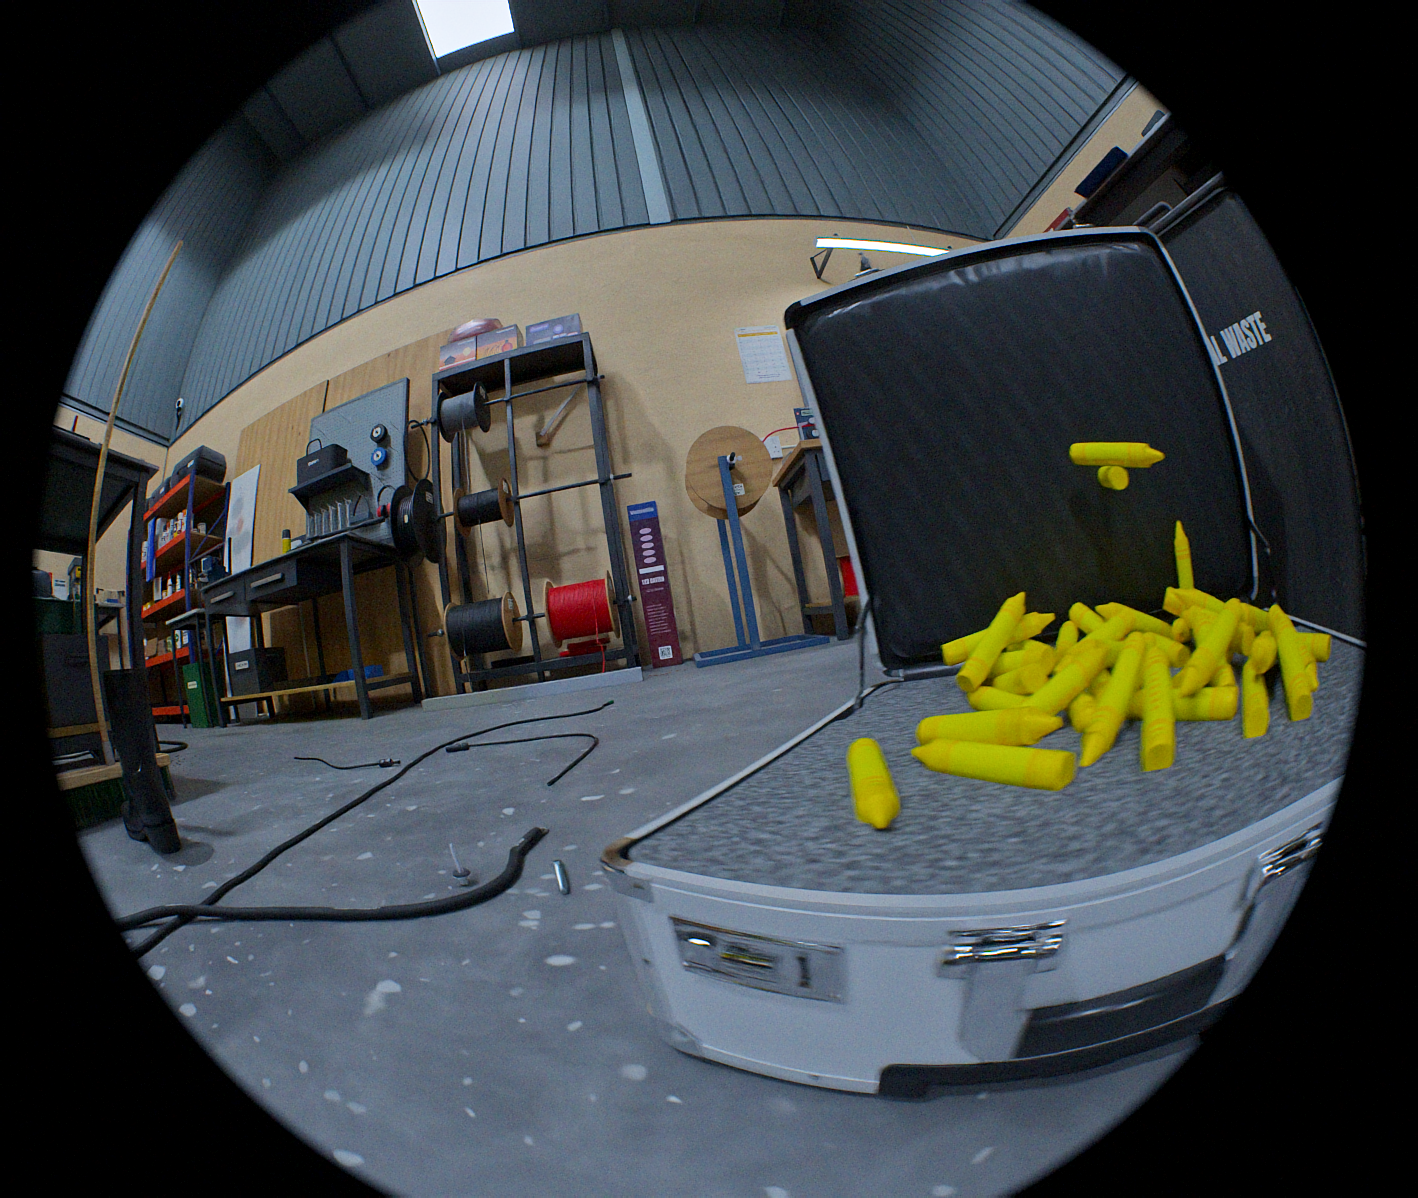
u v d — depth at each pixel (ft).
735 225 10.587
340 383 9.910
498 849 1.666
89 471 1.046
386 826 1.900
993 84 5.965
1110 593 1.084
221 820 1.566
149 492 8.530
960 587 1.354
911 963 0.378
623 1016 0.723
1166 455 0.886
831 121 11.058
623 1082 0.520
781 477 9.494
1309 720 0.176
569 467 10.144
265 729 6.061
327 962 0.728
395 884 1.302
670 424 10.268
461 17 6.665
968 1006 0.306
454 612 8.200
